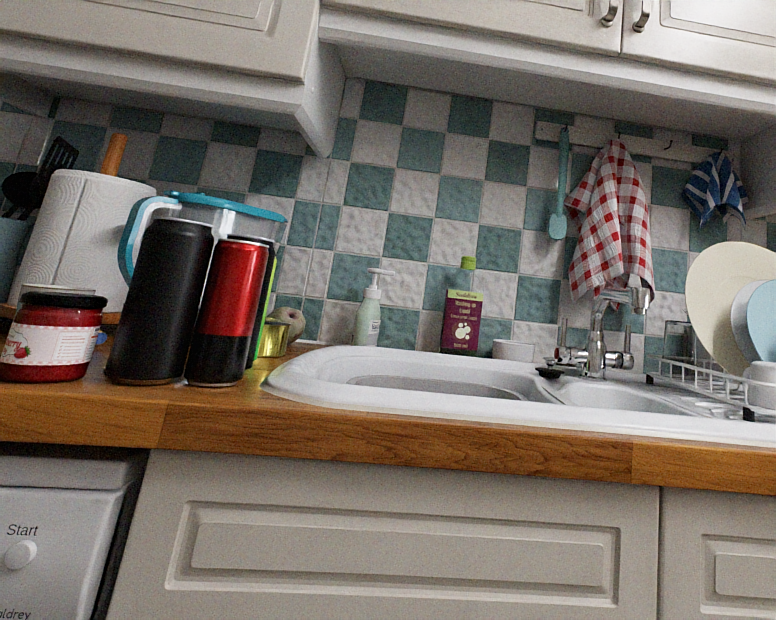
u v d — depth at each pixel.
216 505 0.465
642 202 1.114
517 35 0.916
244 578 0.457
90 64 0.819
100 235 0.833
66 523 0.441
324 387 0.520
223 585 0.453
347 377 0.842
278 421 0.463
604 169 1.131
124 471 0.464
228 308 0.538
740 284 0.905
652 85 0.958
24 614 0.427
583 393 0.854
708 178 1.213
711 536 0.520
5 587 0.426
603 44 0.931
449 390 0.884
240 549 0.456
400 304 1.089
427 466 0.473
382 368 0.894
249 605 0.449
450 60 0.926
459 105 1.199
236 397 0.495
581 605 0.486
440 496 0.487
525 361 1.009
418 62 1.061
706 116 1.163
